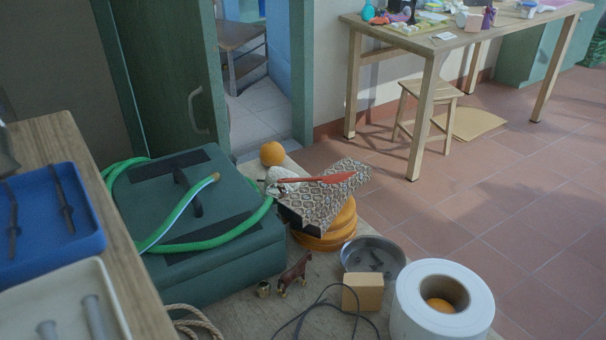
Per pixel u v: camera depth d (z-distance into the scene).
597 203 2.394
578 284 1.921
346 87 2.857
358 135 3.027
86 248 0.306
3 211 0.354
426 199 2.426
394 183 2.553
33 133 0.466
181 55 1.176
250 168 1.145
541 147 2.886
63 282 0.283
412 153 2.466
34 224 0.341
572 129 3.088
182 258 0.717
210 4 0.960
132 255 0.316
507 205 2.380
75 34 1.794
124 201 0.846
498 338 0.723
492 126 3.096
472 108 3.336
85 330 0.261
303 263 0.790
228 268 0.755
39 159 0.423
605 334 1.713
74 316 0.269
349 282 0.734
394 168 2.684
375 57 2.729
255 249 0.767
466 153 2.826
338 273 0.842
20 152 0.434
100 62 1.903
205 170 0.935
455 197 2.441
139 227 0.783
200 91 1.120
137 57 1.660
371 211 2.340
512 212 2.331
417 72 3.209
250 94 3.601
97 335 0.248
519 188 2.509
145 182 0.899
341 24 2.574
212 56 1.024
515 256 2.062
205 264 0.720
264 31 3.671
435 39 2.136
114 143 2.122
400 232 2.202
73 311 0.272
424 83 2.212
